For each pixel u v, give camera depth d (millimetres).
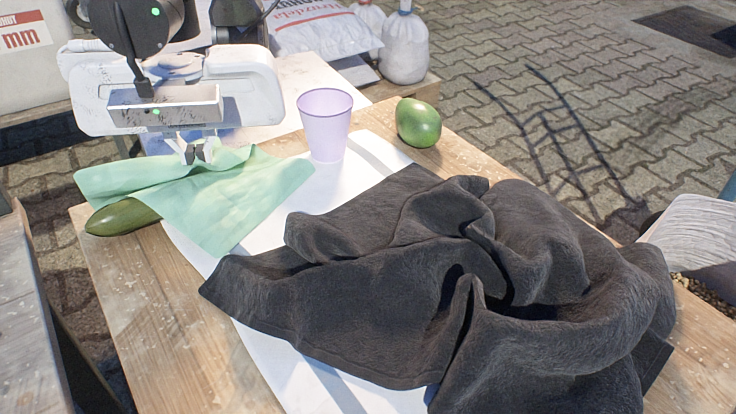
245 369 396
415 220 505
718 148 2041
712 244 804
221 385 385
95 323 1297
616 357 361
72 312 1324
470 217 494
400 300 431
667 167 1925
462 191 495
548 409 351
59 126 2028
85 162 1842
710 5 3496
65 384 353
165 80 432
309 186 577
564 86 2435
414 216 509
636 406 355
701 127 2170
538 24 3085
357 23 1853
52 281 1401
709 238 801
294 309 401
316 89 599
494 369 359
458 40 2846
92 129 462
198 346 411
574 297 409
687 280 829
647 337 404
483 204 487
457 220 508
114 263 478
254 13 728
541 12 3260
